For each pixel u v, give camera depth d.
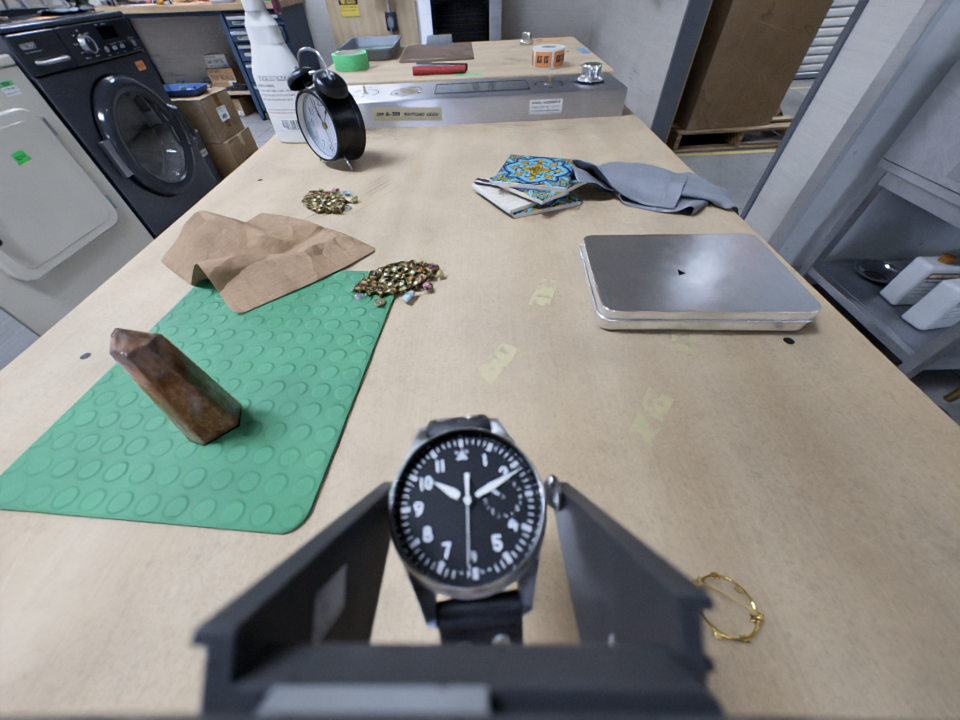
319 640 0.059
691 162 2.741
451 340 0.341
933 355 1.116
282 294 0.390
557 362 0.317
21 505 0.246
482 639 0.093
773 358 0.311
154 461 0.264
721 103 2.687
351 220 0.510
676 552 0.214
